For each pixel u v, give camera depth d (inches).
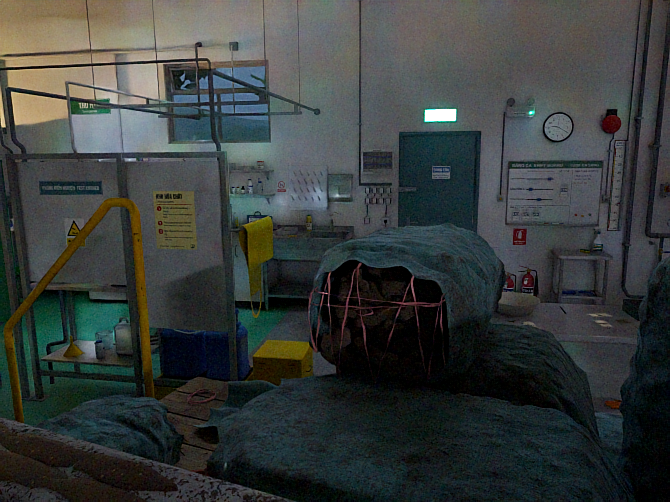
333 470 29.97
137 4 251.24
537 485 28.36
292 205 254.60
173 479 26.56
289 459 31.06
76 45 261.00
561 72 221.90
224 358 150.74
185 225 136.21
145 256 140.12
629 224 225.04
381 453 31.56
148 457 57.92
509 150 231.60
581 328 112.98
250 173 256.20
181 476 26.70
